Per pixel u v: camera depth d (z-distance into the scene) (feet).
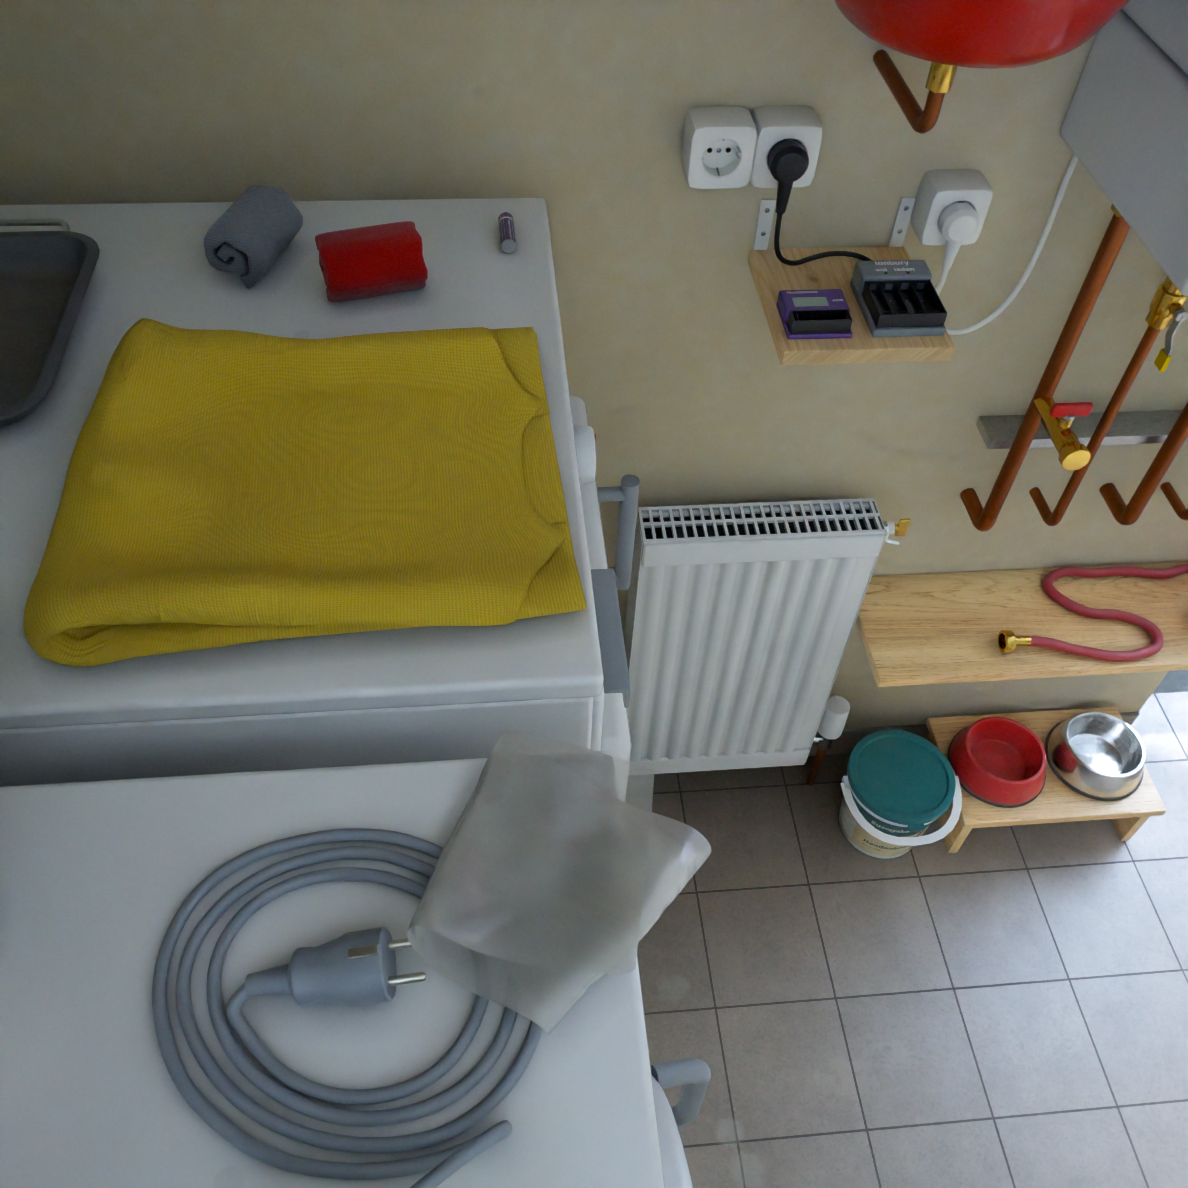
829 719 6.011
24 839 1.981
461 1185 1.639
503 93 3.438
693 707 5.676
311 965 1.751
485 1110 1.690
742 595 4.976
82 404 2.770
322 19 3.221
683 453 4.704
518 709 2.317
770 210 3.830
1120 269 4.176
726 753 6.040
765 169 3.568
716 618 5.086
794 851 6.322
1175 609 5.385
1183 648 5.223
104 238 3.267
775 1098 5.428
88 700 2.184
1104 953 5.987
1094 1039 5.678
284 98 3.387
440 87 3.408
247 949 1.863
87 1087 1.709
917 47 2.666
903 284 3.709
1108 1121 5.416
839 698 6.023
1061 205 3.936
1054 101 3.629
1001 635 5.187
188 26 3.203
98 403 2.522
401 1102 1.712
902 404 4.607
